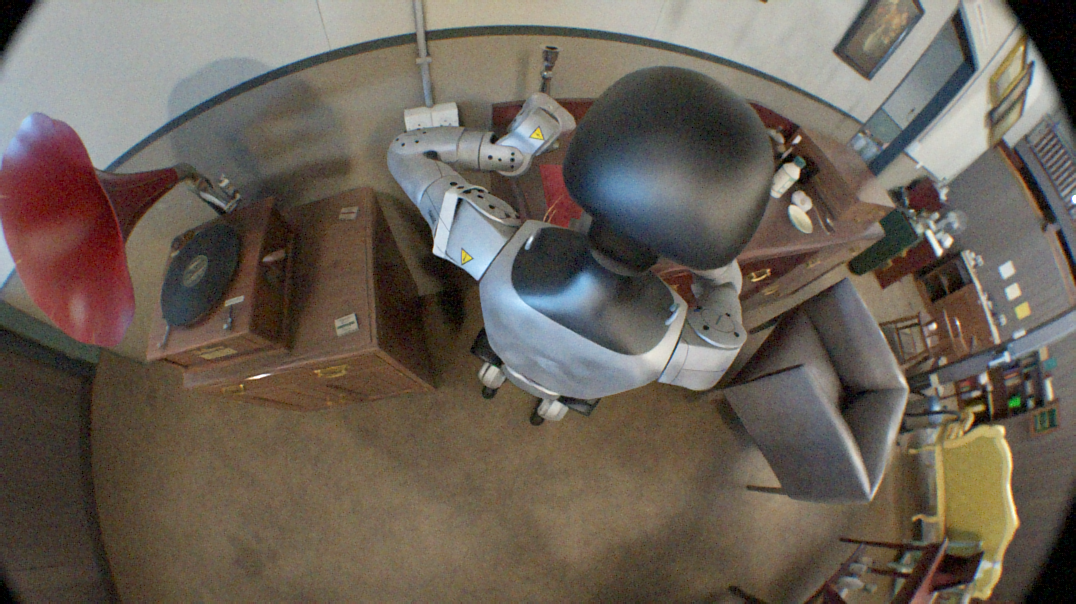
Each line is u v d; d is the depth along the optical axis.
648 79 0.106
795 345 1.013
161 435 1.006
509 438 1.260
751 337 1.537
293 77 0.407
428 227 1.023
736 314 0.309
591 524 1.134
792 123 0.731
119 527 0.648
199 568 0.757
